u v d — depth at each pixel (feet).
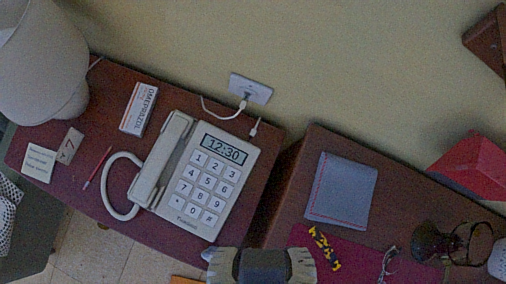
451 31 0.773
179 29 1.546
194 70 1.995
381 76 1.224
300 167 1.851
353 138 1.995
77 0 1.559
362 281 1.719
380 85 1.290
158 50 1.895
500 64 0.689
